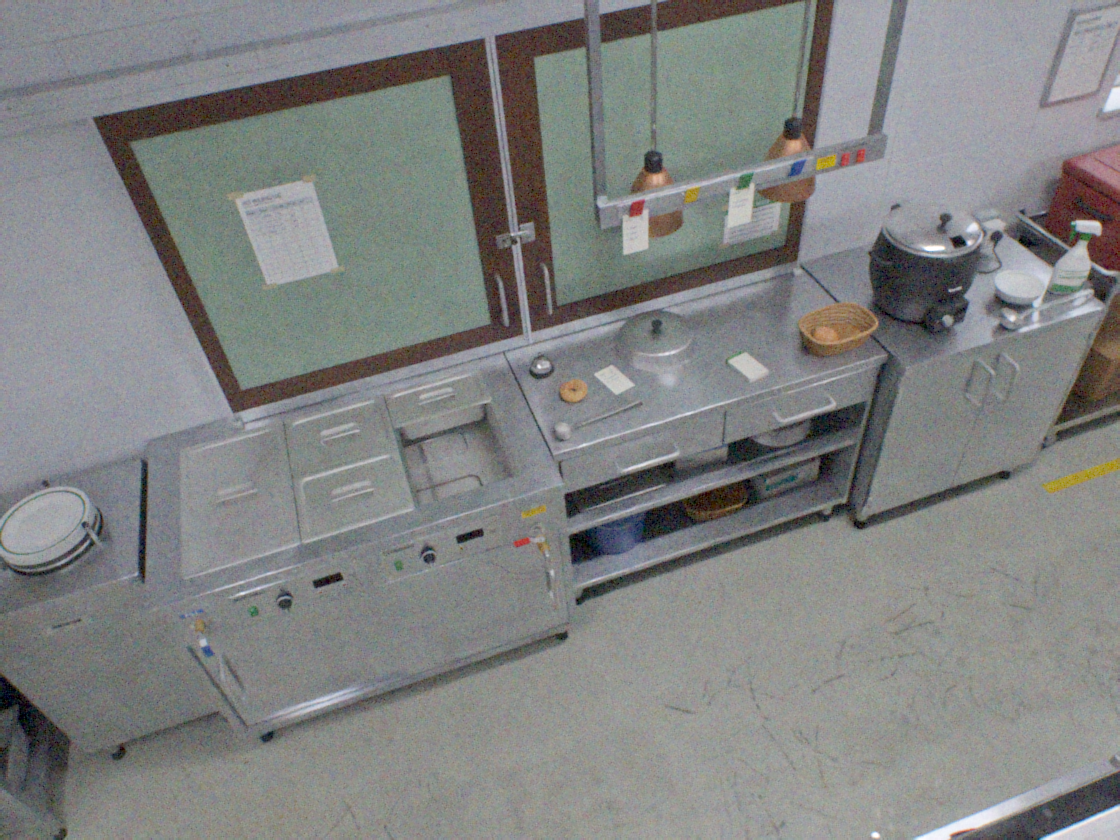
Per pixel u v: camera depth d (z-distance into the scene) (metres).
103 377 2.547
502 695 2.974
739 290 3.064
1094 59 2.977
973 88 2.904
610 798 2.692
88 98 1.993
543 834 2.629
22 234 2.206
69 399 2.558
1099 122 3.203
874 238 3.214
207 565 2.341
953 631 3.017
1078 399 3.579
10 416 2.531
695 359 2.810
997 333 2.787
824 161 2.391
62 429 2.617
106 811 2.787
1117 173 3.009
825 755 2.737
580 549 3.200
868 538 3.334
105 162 2.159
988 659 2.931
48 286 2.316
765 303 2.997
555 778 2.751
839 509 3.447
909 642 3.000
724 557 3.322
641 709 2.898
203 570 2.327
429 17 2.122
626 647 3.072
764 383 2.701
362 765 2.832
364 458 2.590
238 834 2.701
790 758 2.739
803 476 3.304
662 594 3.222
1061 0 2.786
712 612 3.149
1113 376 3.483
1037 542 3.259
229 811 2.756
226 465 2.623
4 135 2.044
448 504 2.438
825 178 2.949
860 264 3.121
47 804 2.819
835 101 2.757
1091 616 3.018
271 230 2.370
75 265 2.302
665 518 3.275
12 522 2.429
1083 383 3.548
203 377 2.659
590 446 2.579
